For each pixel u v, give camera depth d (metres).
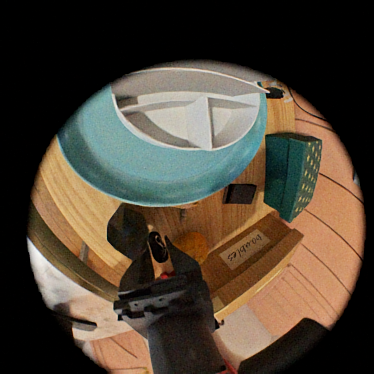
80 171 0.075
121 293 0.086
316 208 0.255
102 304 0.171
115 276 1.167
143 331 0.089
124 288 0.090
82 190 0.103
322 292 0.289
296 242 0.238
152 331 0.078
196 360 0.054
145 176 0.129
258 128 0.136
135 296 0.091
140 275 0.104
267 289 0.644
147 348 0.922
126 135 0.094
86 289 0.138
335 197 0.186
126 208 0.131
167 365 0.050
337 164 0.143
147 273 0.126
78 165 0.073
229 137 0.112
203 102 0.073
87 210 0.118
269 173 0.216
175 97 0.086
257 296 0.805
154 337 0.073
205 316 0.100
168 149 0.123
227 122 0.125
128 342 0.977
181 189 0.151
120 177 0.112
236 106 0.097
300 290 0.409
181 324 0.081
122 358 0.800
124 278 0.101
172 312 0.085
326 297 0.268
